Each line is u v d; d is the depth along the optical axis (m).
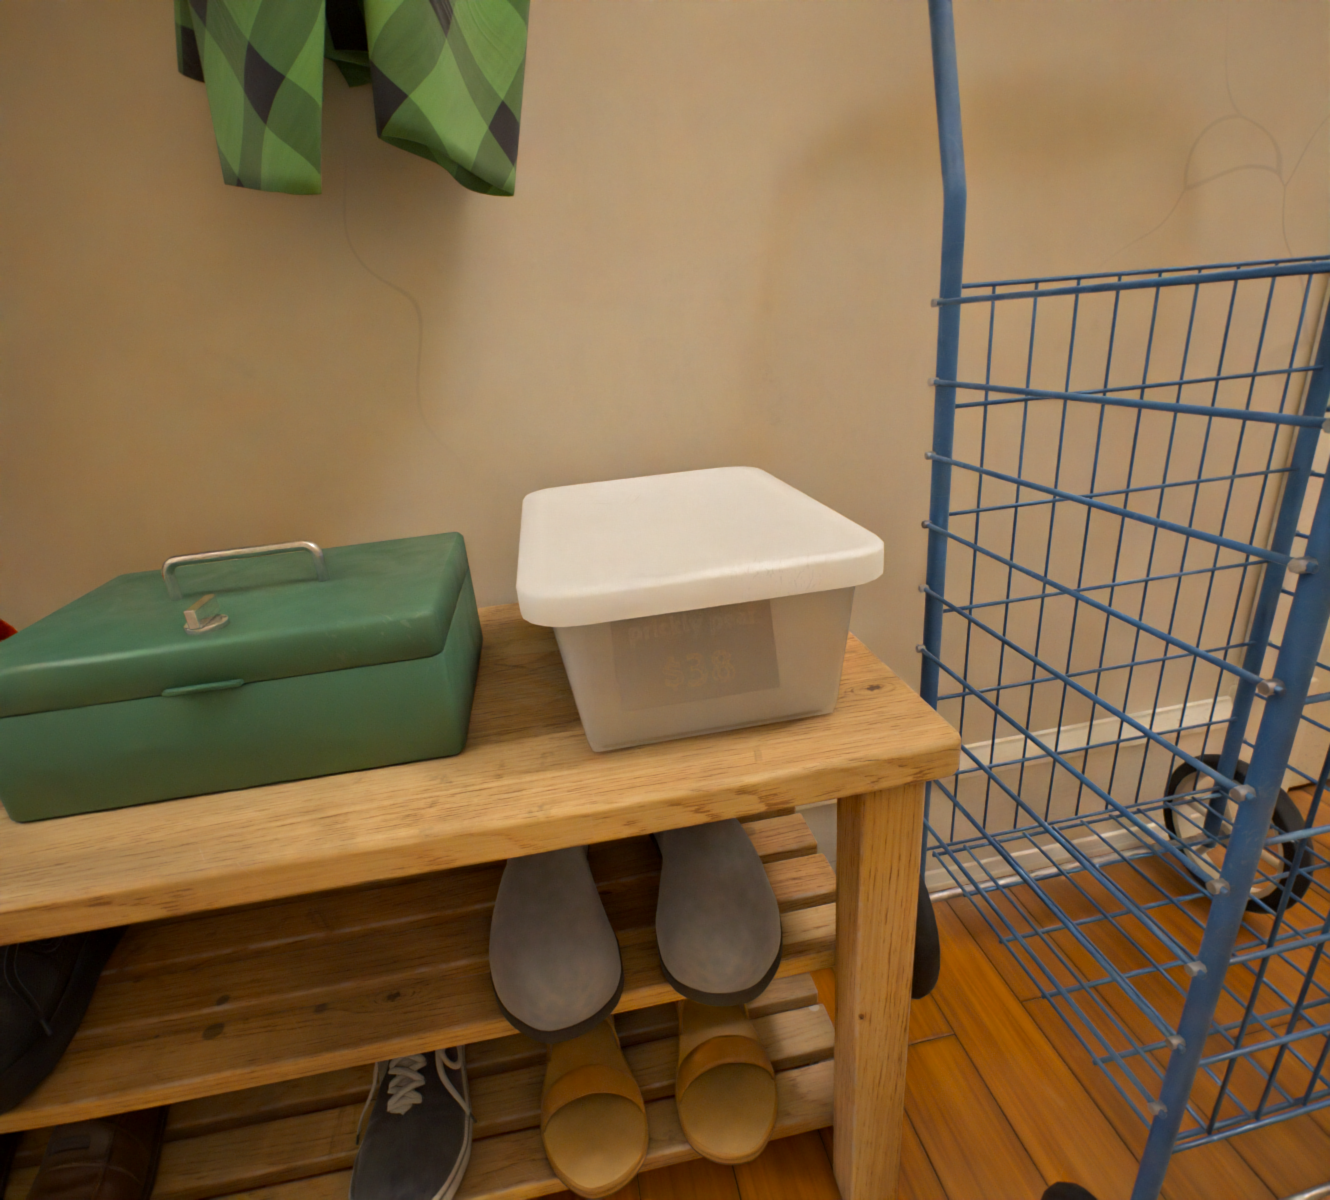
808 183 0.606
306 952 0.546
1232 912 0.361
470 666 0.485
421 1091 0.568
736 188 0.597
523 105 0.550
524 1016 0.454
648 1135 0.567
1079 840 0.917
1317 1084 0.628
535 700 0.473
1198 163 0.657
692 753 0.399
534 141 0.560
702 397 0.654
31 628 0.411
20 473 0.576
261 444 0.601
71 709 0.366
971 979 0.764
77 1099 0.445
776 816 0.672
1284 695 0.316
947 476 0.581
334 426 0.607
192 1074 0.456
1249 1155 0.582
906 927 0.452
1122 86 0.622
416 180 0.555
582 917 0.496
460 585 0.492
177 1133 0.610
